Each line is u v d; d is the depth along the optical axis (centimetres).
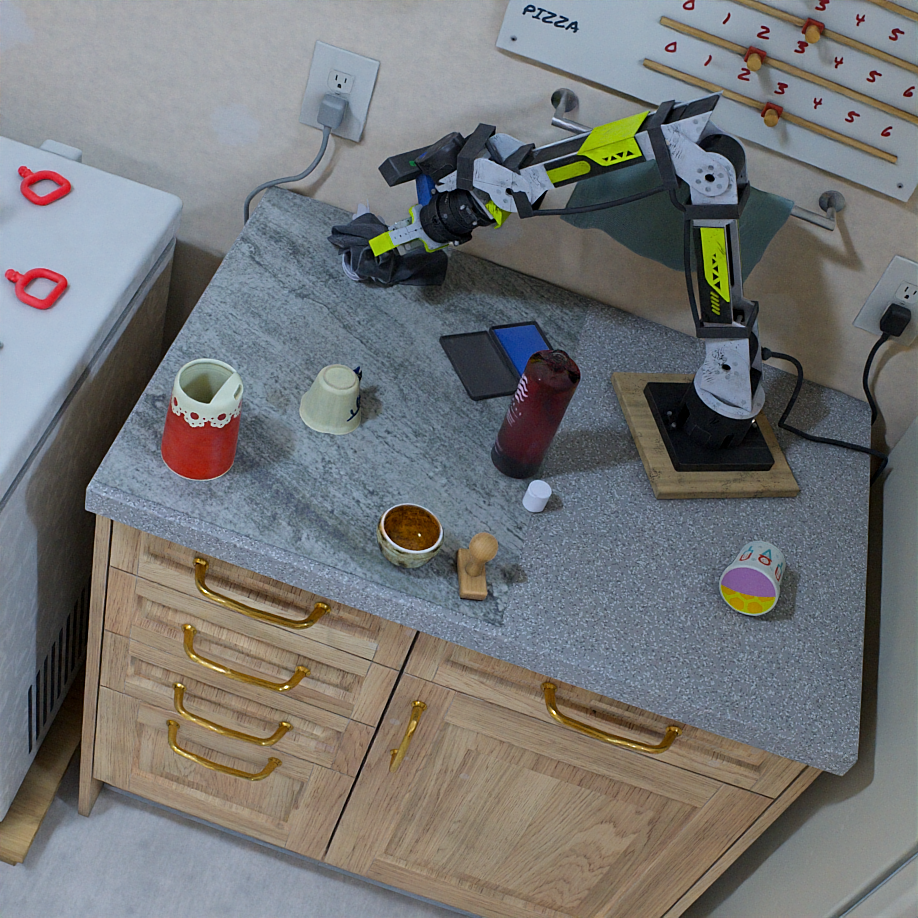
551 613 151.5
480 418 168.3
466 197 162.7
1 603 161.7
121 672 179.6
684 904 189.2
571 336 182.9
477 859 193.5
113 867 211.1
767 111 160.0
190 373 147.2
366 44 170.1
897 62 152.6
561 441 169.6
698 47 158.3
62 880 207.3
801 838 170.5
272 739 176.5
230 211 194.8
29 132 192.5
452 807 184.3
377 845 197.3
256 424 158.3
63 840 211.7
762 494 171.7
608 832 179.6
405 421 164.7
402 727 172.4
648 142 147.6
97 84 183.8
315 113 178.7
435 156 160.4
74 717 220.5
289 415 160.5
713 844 175.7
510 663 158.0
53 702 211.4
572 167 153.5
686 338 189.4
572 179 154.7
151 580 163.0
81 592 205.0
